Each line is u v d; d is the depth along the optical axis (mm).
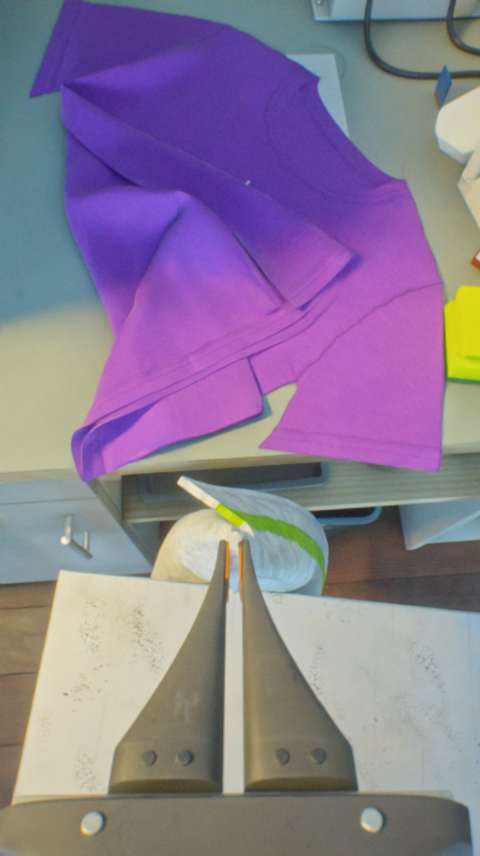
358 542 1338
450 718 396
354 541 1339
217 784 184
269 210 524
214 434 464
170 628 409
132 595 416
